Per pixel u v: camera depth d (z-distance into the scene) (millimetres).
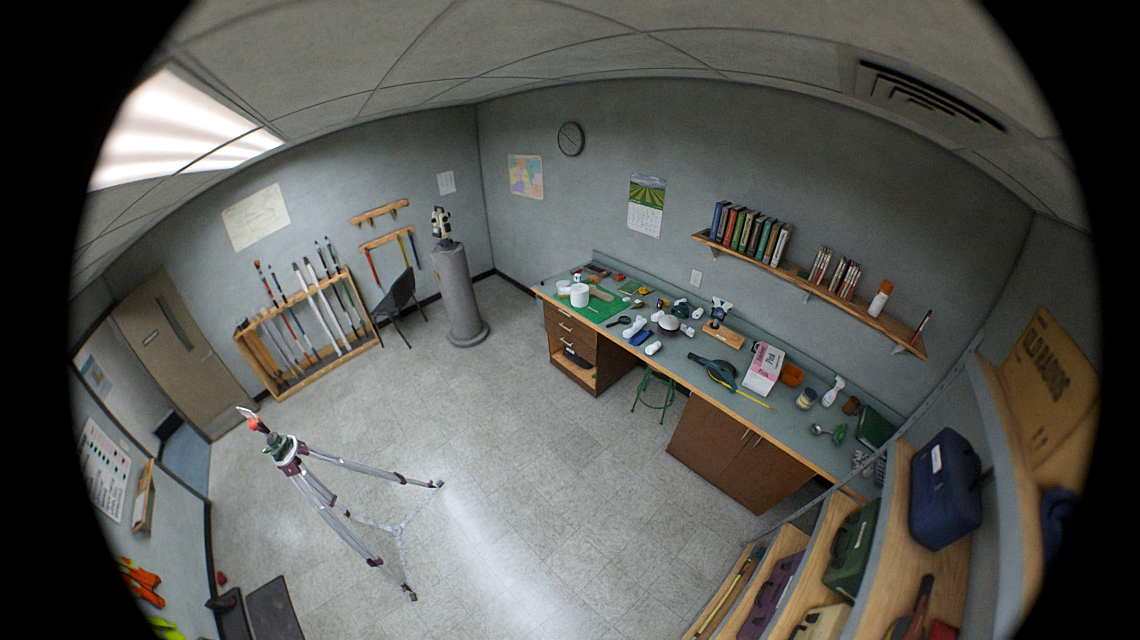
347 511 1512
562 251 2930
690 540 1643
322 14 194
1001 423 191
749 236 1411
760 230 1324
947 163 523
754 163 1313
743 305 1811
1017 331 350
